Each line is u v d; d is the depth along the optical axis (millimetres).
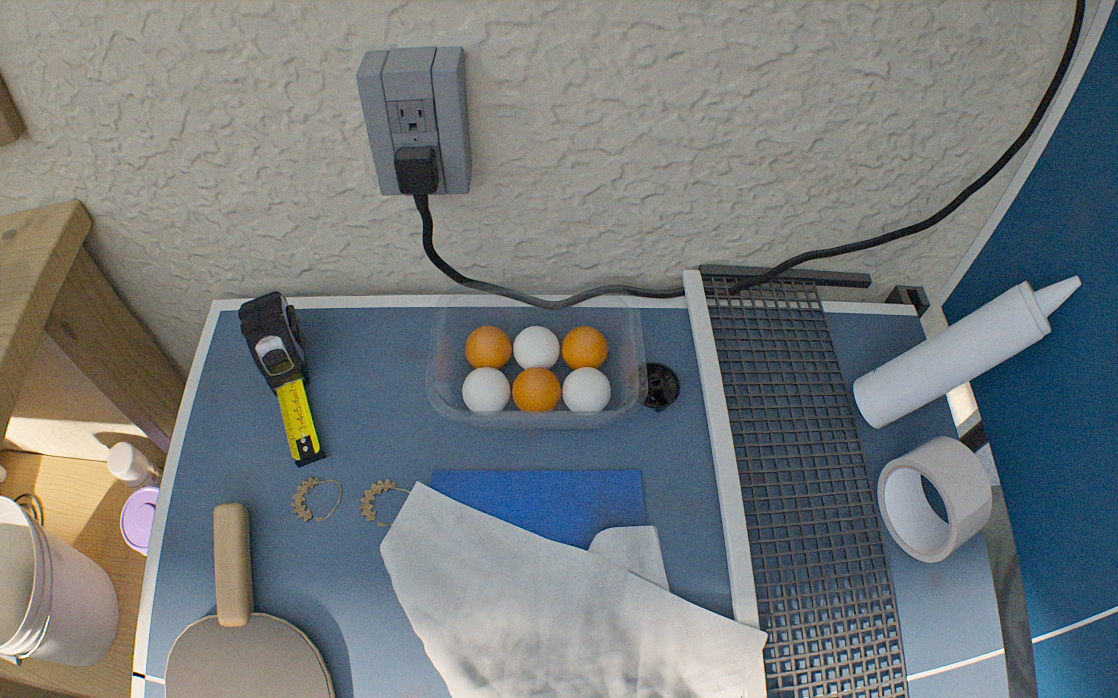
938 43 372
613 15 379
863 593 448
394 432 510
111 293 565
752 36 389
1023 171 427
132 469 848
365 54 389
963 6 339
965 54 376
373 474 490
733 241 577
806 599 447
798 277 601
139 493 814
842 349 575
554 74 421
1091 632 324
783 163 492
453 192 474
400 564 441
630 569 452
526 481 490
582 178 509
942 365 450
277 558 446
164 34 349
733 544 456
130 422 889
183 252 556
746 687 398
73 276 492
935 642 423
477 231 561
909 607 440
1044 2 314
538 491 486
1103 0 265
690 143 477
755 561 463
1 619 705
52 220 451
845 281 607
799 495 484
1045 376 421
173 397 711
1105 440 341
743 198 529
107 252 542
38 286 416
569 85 429
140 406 630
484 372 495
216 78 393
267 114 430
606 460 506
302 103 426
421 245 574
